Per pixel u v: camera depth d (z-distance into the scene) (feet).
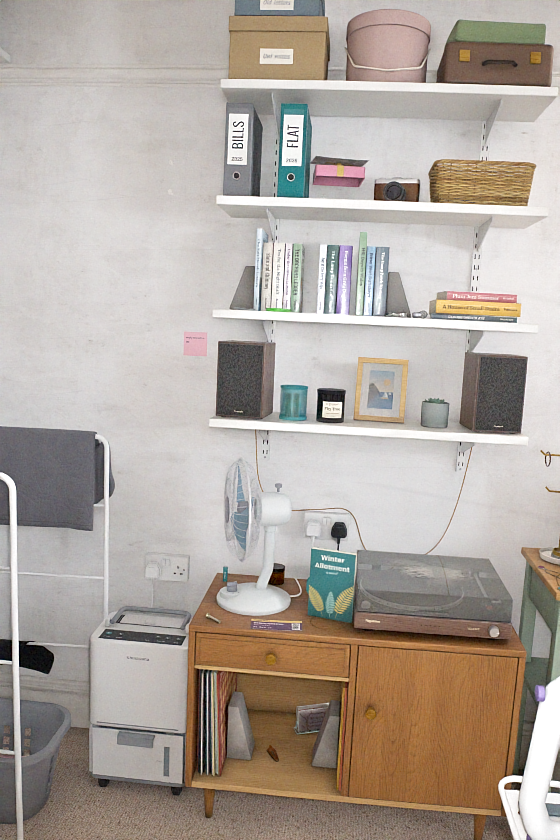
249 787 6.412
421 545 7.452
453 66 6.031
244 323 7.309
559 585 6.122
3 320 7.536
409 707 6.162
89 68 7.023
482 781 6.195
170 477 7.600
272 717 7.595
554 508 7.274
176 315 7.361
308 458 7.437
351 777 6.301
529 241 6.947
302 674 6.224
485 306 6.383
